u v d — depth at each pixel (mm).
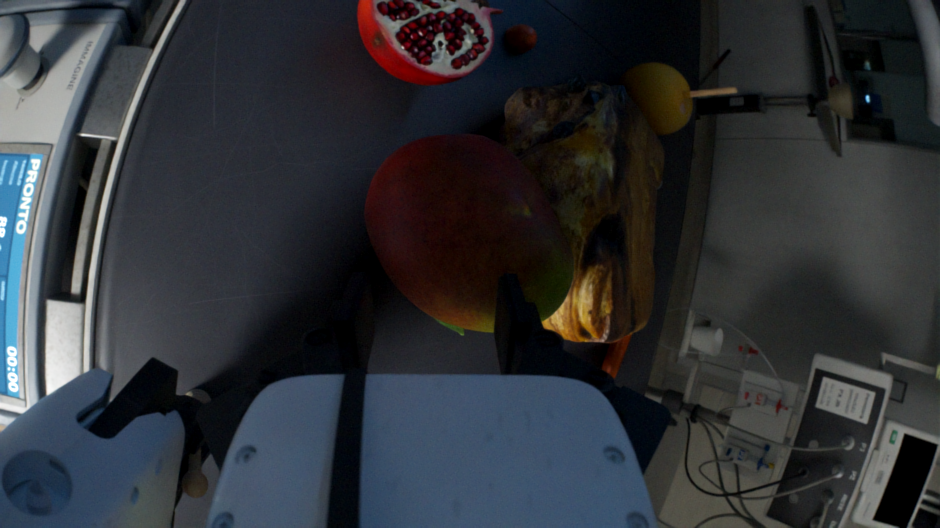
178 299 202
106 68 159
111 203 163
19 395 170
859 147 1355
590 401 102
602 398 104
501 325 163
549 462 83
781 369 1771
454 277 190
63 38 119
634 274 303
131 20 164
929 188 1045
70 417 74
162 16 174
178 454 117
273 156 215
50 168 153
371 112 243
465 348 339
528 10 286
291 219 234
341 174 245
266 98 200
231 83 183
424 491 74
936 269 1066
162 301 196
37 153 142
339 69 220
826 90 971
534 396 102
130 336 187
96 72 153
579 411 98
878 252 1336
